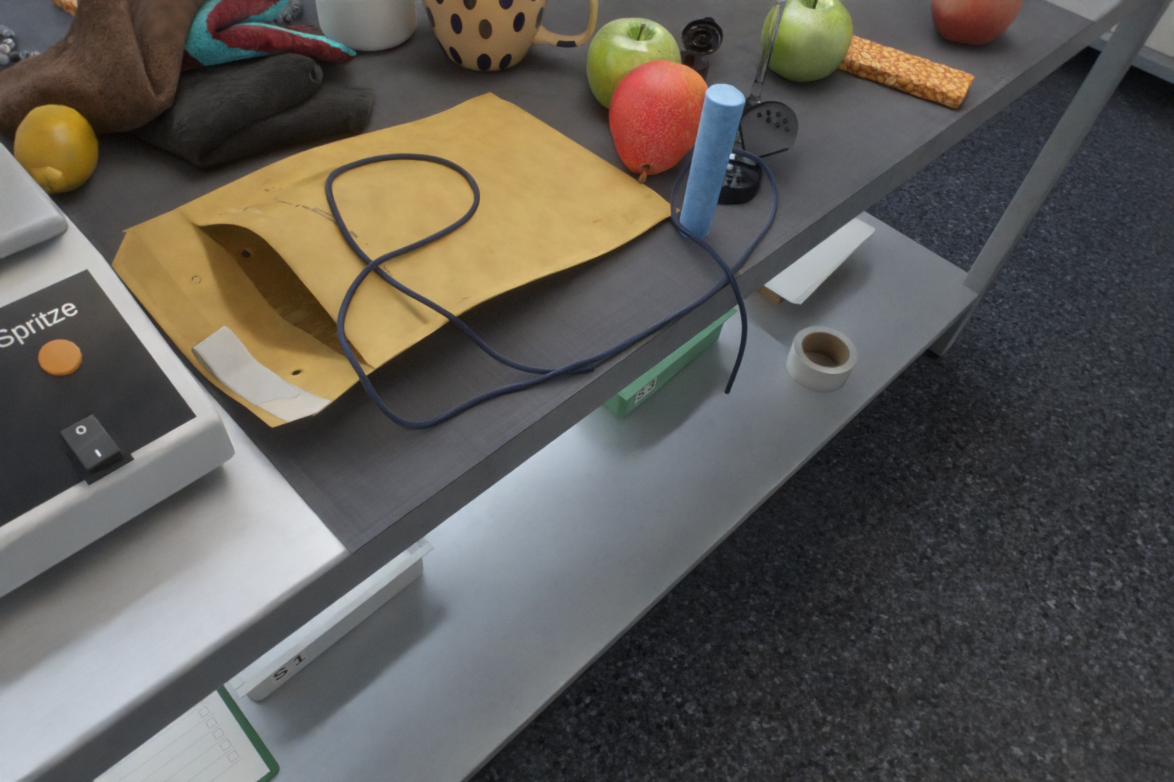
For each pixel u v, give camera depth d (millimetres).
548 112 678
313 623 1097
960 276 1628
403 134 624
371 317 477
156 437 402
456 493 471
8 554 373
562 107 683
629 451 1311
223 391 473
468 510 1224
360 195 508
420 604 1129
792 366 1420
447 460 462
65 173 550
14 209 413
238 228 533
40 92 573
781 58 706
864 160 668
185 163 604
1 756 354
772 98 715
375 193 513
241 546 422
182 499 437
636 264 572
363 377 446
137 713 376
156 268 506
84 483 385
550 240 555
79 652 384
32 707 367
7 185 423
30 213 412
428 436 471
